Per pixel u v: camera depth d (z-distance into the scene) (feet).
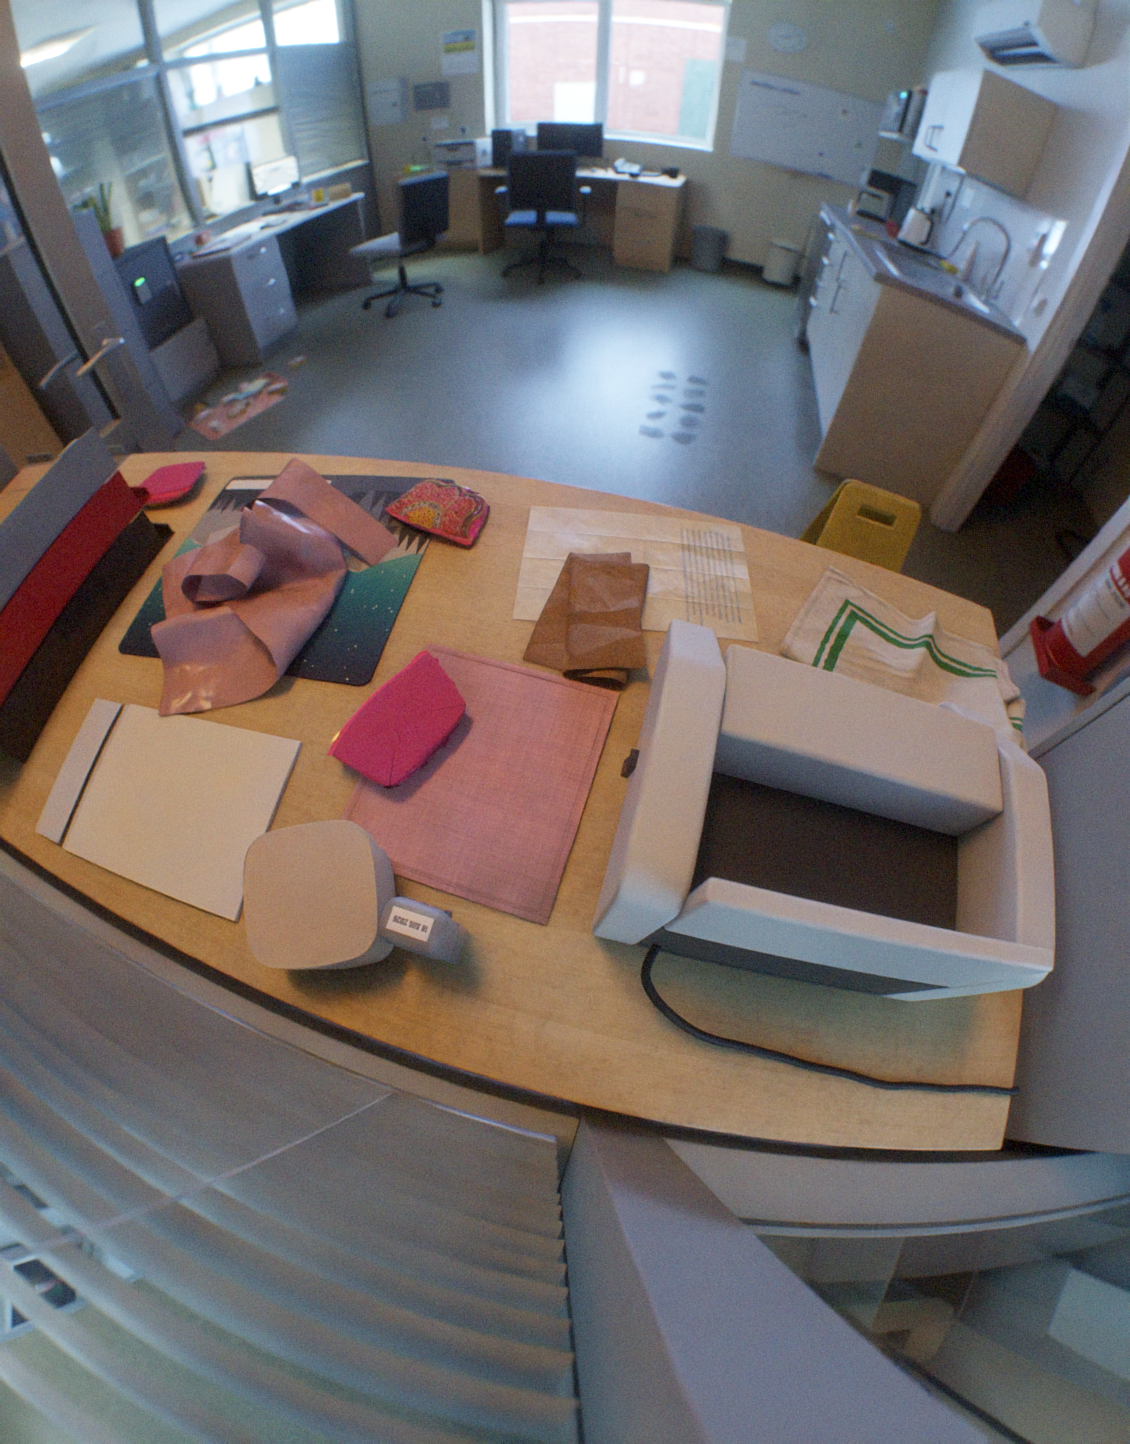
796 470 6.674
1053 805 1.533
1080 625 2.904
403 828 1.386
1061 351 3.516
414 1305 0.361
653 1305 0.339
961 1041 1.146
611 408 7.161
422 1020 1.198
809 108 6.377
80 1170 0.334
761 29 4.757
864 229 5.564
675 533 1.874
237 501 1.965
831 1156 1.175
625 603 1.633
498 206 10.392
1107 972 1.070
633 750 1.246
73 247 1.578
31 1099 0.350
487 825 1.394
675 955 1.273
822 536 3.933
